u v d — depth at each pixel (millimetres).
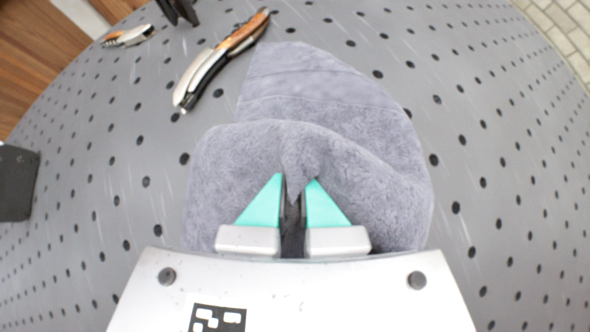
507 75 153
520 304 92
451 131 140
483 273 107
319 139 81
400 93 151
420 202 77
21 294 118
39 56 387
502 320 91
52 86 221
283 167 99
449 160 134
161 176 146
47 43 376
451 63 158
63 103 195
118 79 185
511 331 86
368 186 74
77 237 138
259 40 175
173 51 184
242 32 157
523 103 142
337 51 165
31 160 156
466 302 103
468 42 167
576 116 131
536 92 145
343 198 79
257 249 59
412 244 75
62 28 380
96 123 171
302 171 84
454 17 181
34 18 276
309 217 73
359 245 59
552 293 86
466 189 127
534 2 602
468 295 105
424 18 178
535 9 623
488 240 114
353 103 122
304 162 84
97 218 141
